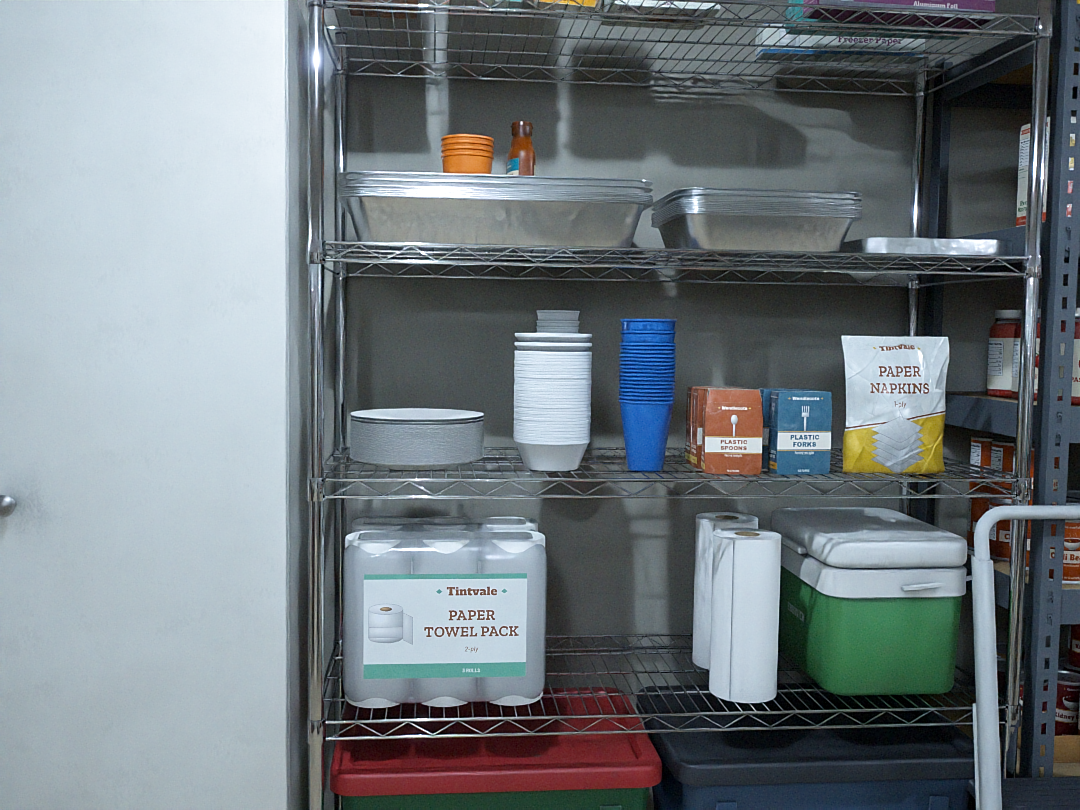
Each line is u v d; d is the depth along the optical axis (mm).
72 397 1584
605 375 2131
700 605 1937
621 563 2162
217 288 1594
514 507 2132
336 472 1732
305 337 1837
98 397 1588
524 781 1711
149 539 1610
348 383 2082
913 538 1791
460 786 1701
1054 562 1748
